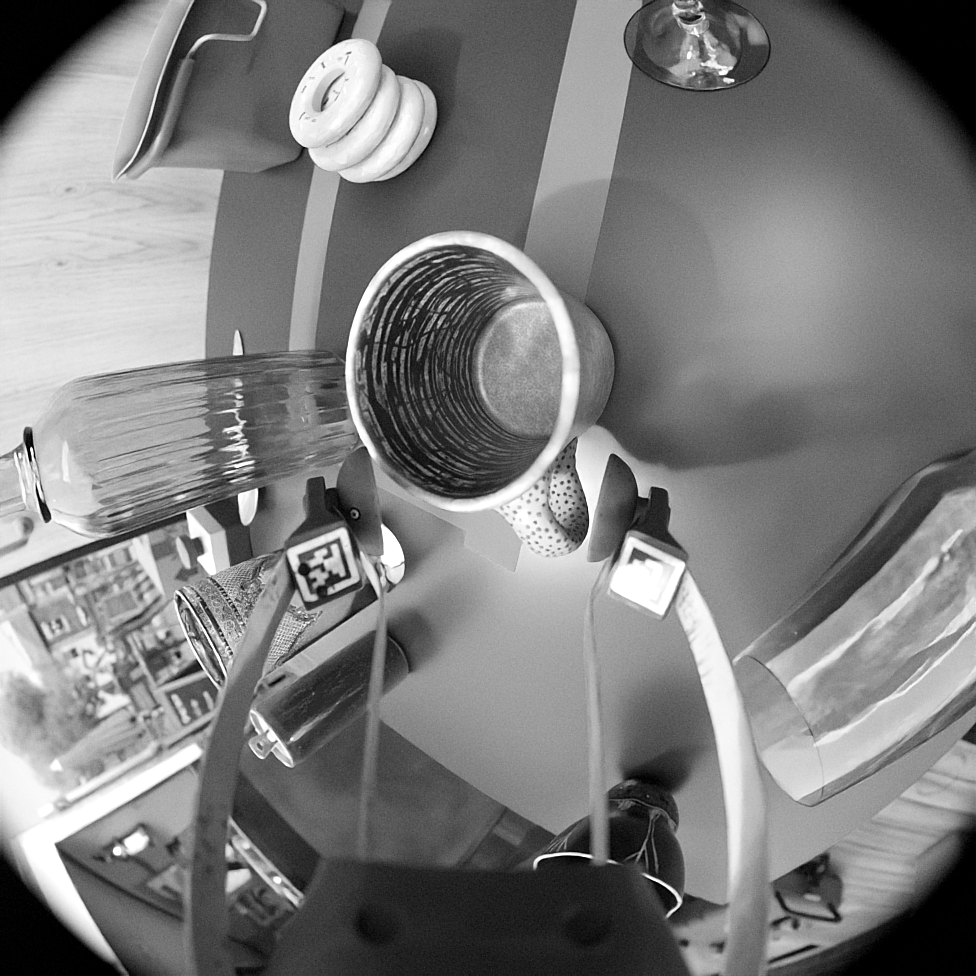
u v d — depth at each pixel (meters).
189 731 1.750
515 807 0.322
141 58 0.205
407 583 0.303
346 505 0.130
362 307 0.146
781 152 0.111
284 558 0.105
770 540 0.163
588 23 0.124
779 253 0.129
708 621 0.090
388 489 0.286
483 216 0.195
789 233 0.123
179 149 0.173
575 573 0.225
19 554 0.351
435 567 0.282
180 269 0.441
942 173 0.067
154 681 3.131
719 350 0.156
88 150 0.236
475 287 0.163
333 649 0.403
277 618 0.098
